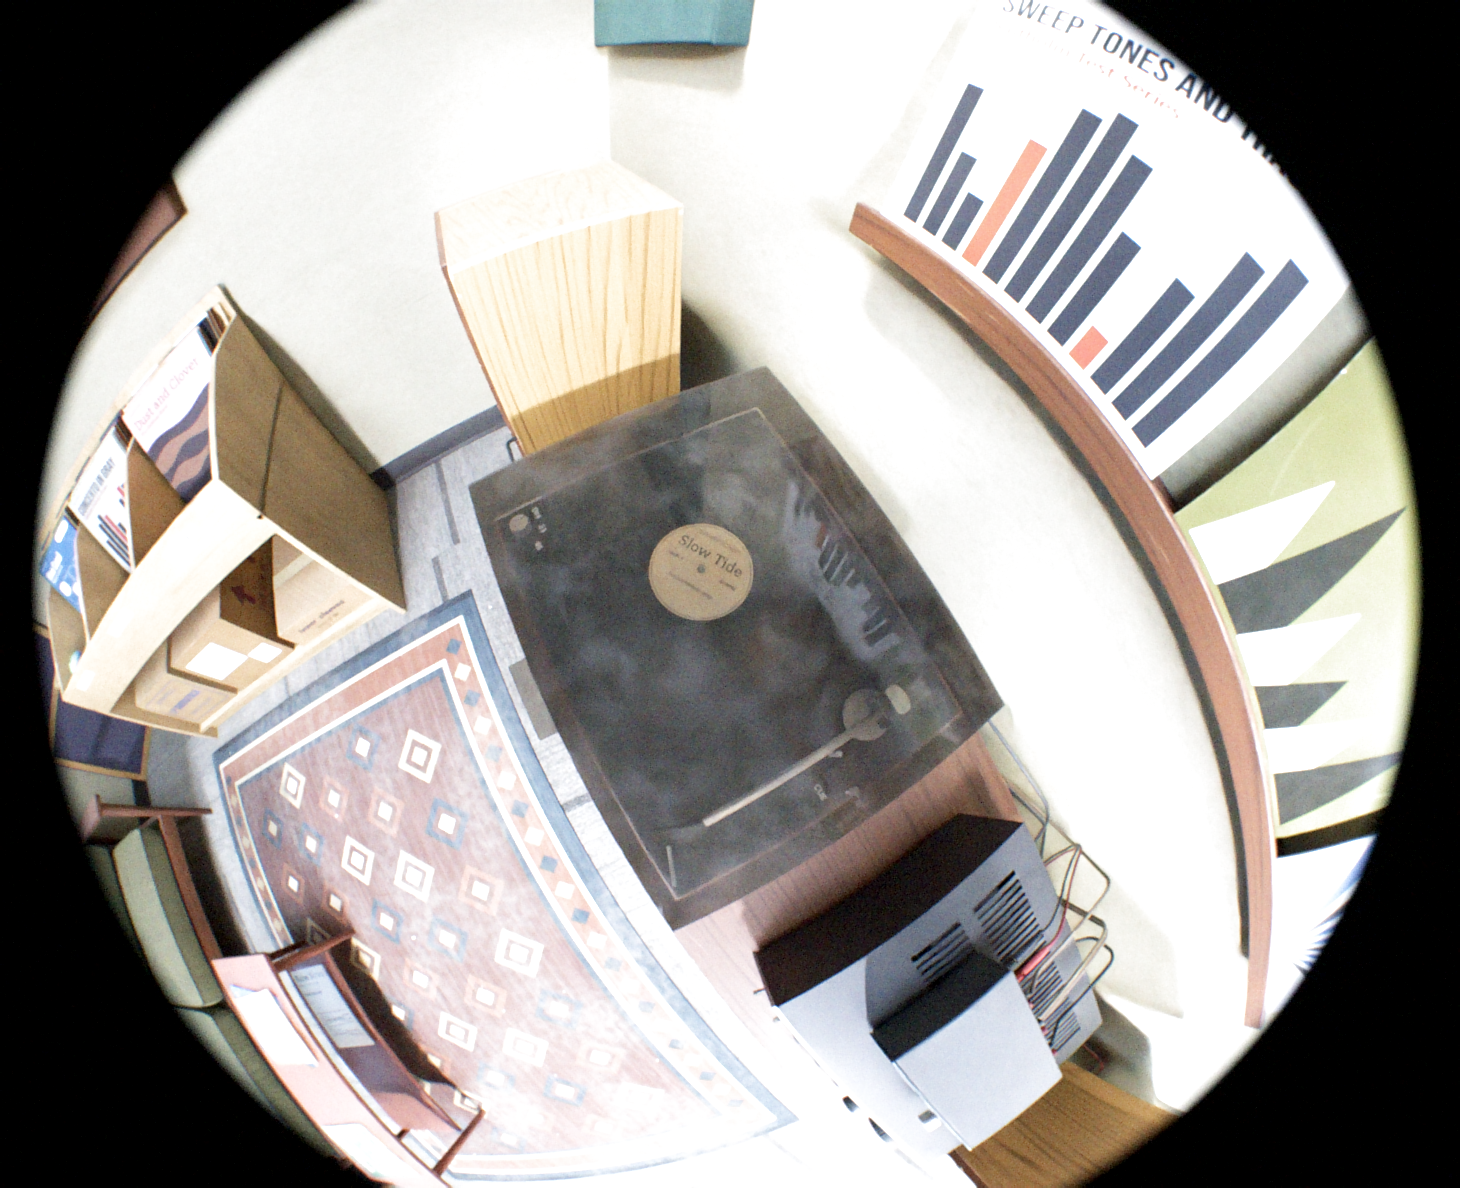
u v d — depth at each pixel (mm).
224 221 228
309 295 550
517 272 322
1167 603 254
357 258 570
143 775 593
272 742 871
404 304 762
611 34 317
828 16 165
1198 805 238
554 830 941
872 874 434
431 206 585
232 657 706
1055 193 159
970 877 315
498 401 798
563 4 263
